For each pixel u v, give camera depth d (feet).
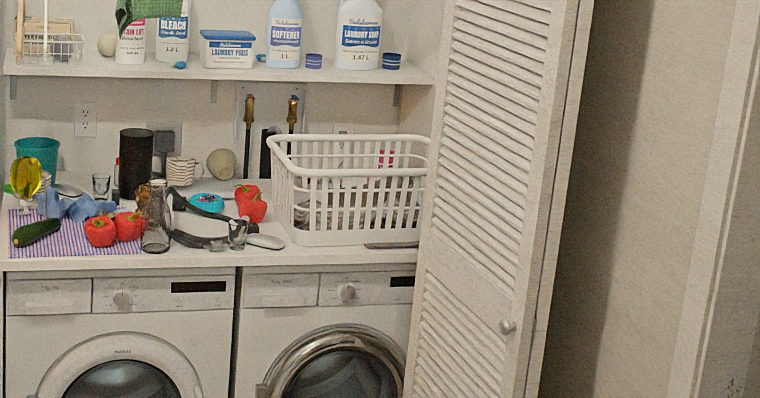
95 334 9.031
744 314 6.419
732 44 6.148
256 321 9.369
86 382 10.548
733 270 6.312
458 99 8.124
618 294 7.414
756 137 6.103
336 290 9.467
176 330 9.204
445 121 8.273
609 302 7.530
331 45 11.145
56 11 10.367
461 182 8.065
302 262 9.073
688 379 6.521
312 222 9.150
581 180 7.948
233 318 9.648
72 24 10.092
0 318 8.687
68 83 10.579
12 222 9.228
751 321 6.446
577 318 7.978
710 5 6.431
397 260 9.292
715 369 6.476
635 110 7.233
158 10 8.684
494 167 7.589
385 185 9.221
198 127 11.027
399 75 10.542
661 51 6.937
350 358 11.264
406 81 10.465
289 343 9.506
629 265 7.280
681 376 6.593
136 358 9.031
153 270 9.002
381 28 11.231
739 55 6.085
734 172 6.161
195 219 9.705
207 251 8.960
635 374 7.187
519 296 7.197
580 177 7.963
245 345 9.405
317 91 11.241
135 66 9.972
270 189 10.741
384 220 9.855
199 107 10.973
